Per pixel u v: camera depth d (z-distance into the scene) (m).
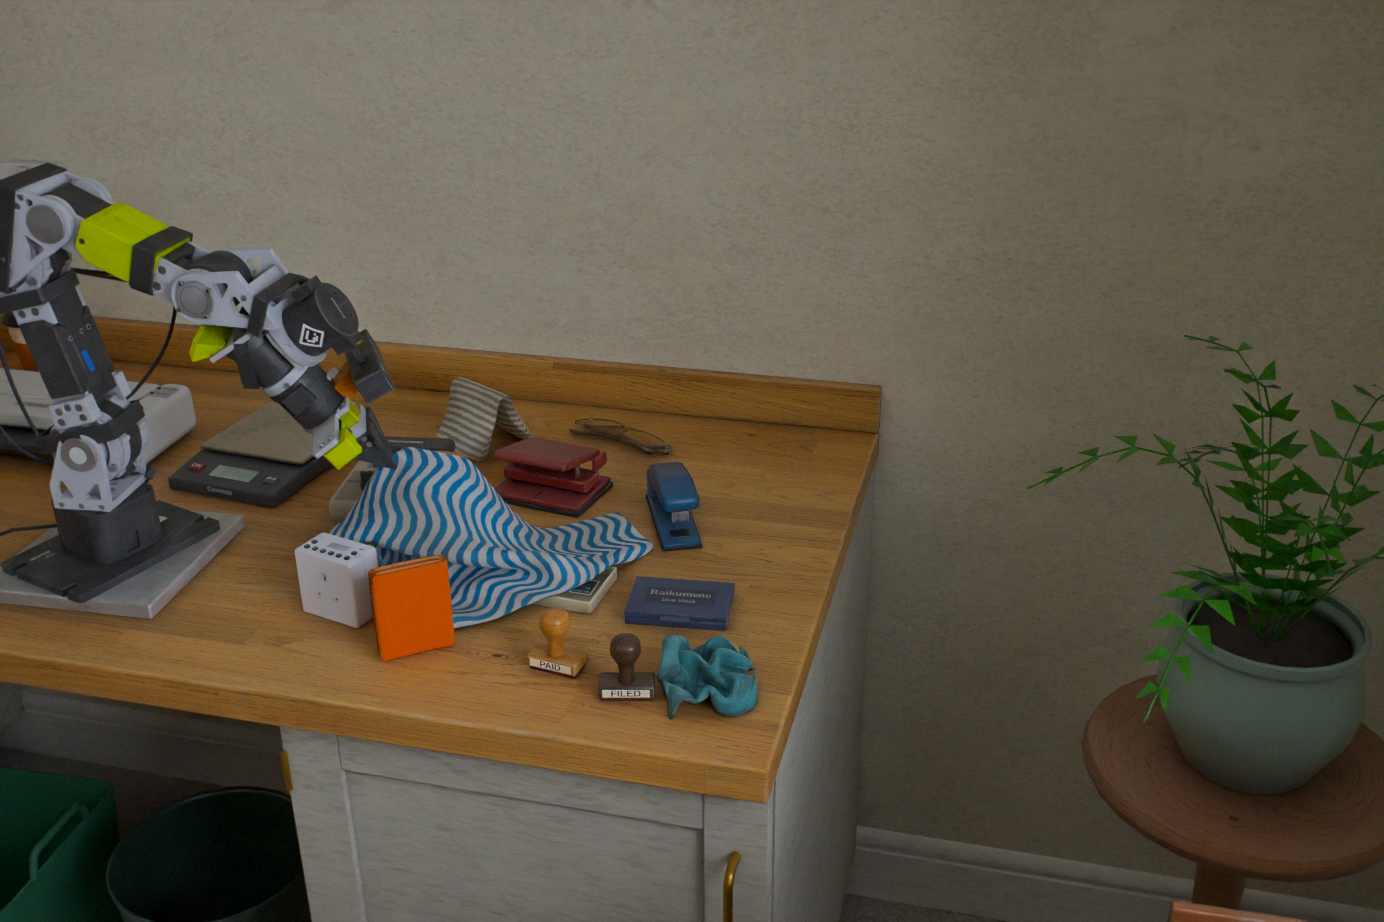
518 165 1.749
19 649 1.340
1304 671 1.241
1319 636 1.318
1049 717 1.892
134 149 1.879
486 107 1.727
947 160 1.612
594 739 1.203
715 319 1.769
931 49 1.564
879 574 1.865
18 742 2.420
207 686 1.287
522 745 1.220
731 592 1.390
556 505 1.572
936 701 1.927
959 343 1.701
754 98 1.638
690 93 1.655
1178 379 1.651
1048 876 1.990
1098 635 1.821
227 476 1.627
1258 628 1.307
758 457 1.701
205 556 1.476
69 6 1.814
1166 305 1.618
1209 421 1.663
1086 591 1.798
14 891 2.094
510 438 1.759
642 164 1.707
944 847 2.015
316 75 1.767
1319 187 1.523
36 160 1.925
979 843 2.010
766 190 1.681
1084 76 1.536
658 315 1.787
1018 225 1.623
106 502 1.409
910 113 1.600
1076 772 1.918
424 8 1.694
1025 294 1.655
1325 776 1.359
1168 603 1.776
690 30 1.624
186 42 1.793
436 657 1.319
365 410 1.425
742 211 1.700
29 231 1.290
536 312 1.830
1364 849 1.266
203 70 1.804
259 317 1.287
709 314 1.769
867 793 2.023
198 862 1.898
